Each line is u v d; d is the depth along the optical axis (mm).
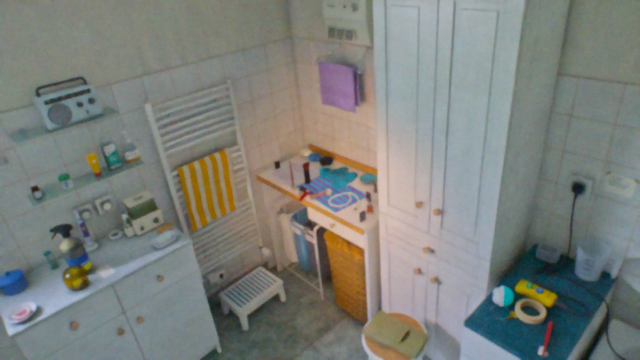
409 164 1868
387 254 2230
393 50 1688
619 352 1711
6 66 1746
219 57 2380
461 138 1620
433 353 2281
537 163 1783
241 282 2836
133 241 2169
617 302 1822
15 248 1964
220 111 2402
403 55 1663
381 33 1694
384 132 1897
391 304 2396
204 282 2793
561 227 1872
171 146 2343
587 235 1801
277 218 2973
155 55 2144
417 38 1587
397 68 1709
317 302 2855
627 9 1408
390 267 2268
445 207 1821
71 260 1901
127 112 2127
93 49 1945
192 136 2328
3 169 1839
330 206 2351
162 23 2120
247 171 2661
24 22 1743
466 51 1466
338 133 2723
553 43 1511
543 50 1468
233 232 2736
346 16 2134
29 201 1945
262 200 2925
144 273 2024
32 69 1809
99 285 1898
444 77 1566
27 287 1925
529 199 1854
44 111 1777
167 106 2259
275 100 2742
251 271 3048
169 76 2217
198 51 2293
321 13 2425
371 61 2286
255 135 2716
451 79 1556
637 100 1481
